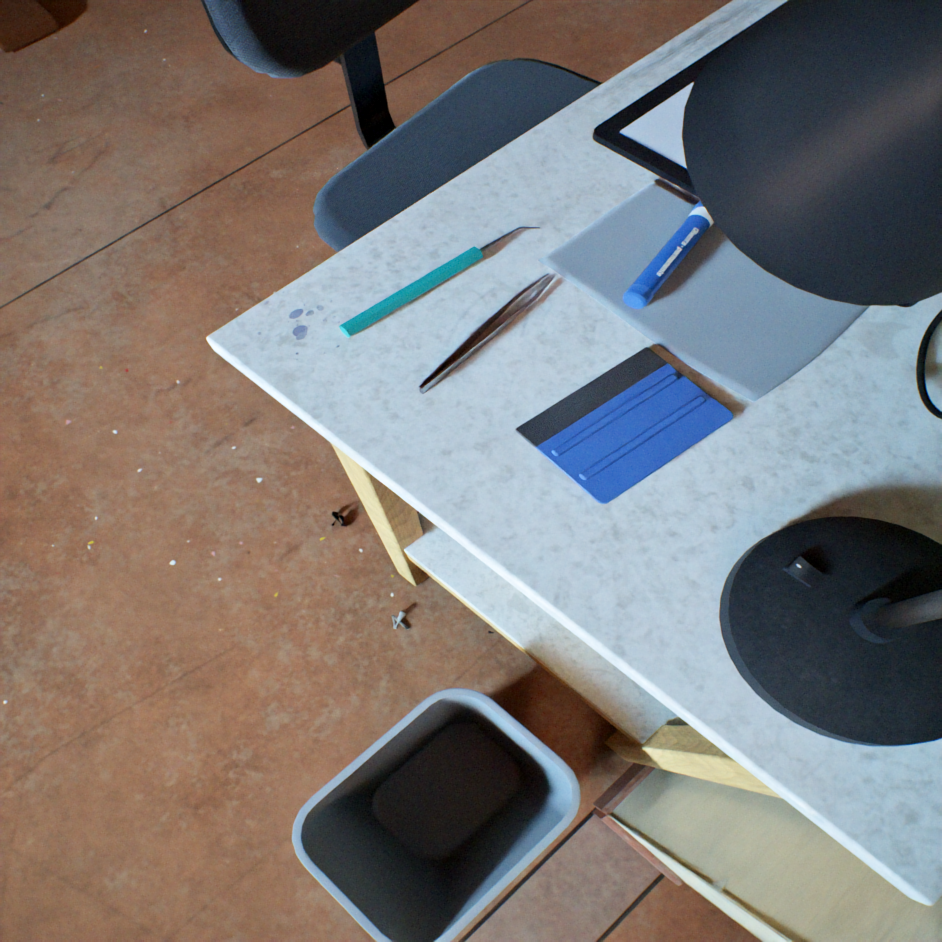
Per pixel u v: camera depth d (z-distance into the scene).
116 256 1.481
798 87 0.146
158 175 1.572
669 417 0.426
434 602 1.165
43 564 1.209
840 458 0.418
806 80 0.145
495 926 0.978
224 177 1.565
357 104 0.965
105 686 1.123
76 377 1.361
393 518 0.802
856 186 0.147
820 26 0.145
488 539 0.403
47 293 1.446
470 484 0.417
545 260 0.483
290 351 0.459
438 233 0.496
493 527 0.406
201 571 1.197
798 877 0.450
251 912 0.992
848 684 0.345
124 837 1.035
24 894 1.008
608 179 0.512
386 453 0.427
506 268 0.482
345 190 0.921
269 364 0.455
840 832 0.339
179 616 1.166
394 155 0.941
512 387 0.444
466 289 0.475
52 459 1.290
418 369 0.451
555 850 1.015
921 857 0.334
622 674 0.864
